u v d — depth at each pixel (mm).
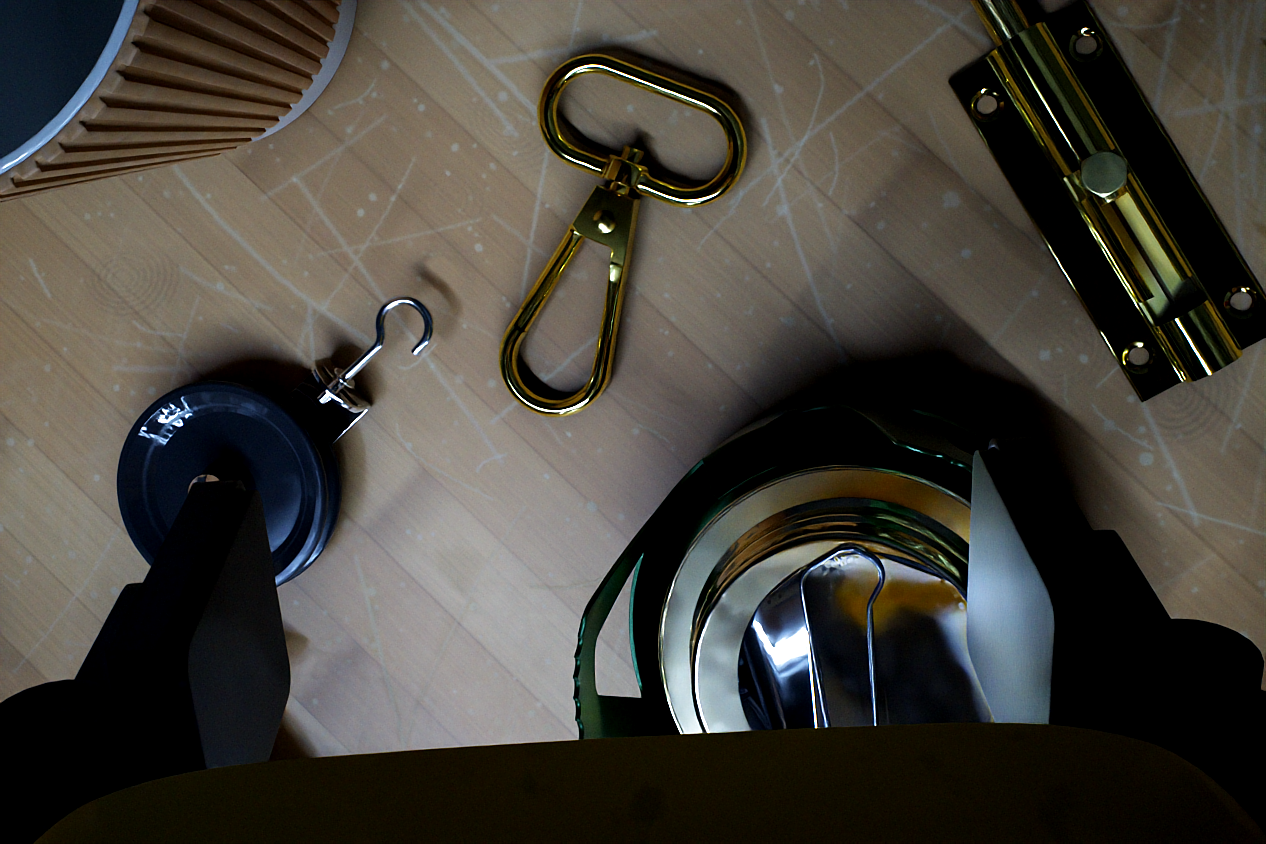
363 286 354
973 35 319
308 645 367
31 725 150
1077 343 322
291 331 359
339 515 362
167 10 245
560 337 345
